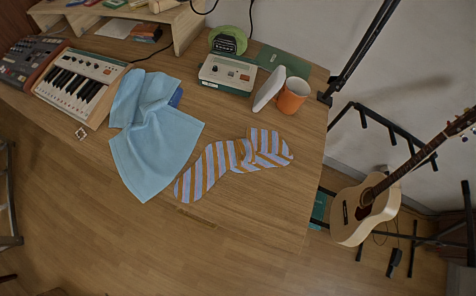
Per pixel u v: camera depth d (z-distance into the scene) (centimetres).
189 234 107.5
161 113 52.4
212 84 54.8
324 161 121.7
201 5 58.5
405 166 56.0
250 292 93.0
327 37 53.9
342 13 43.8
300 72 59.6
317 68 62.7
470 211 38.8
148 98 53.8
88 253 100.4
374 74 54.4
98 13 53.7
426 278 82.9
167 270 98.7
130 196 116.2
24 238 100.3
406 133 54.9
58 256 97.8
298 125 52.2
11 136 134.5
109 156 48.2
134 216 111.2
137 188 45.0
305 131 51.4
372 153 90.2
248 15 61.5
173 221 110.5
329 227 97.5
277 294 91.7
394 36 39.2
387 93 56.9
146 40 66.1
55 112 54.5
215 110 53.8
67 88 51.2
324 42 56.2
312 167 47.0
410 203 104.6
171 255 102.3
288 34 61.1
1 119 143.1
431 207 94.4
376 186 70.2
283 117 53.2
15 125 139.3
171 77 58.8
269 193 44.5
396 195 60.2
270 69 59.5
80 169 122.8
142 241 105.2
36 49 61.0
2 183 116.0
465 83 32.7
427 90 44.3
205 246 104.7
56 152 128.0
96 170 122.7
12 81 53.6
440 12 25.5
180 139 49.9
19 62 58.3
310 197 43.8
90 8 54.3
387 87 54.9
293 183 45.4
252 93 56.5
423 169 73.8
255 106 50.4
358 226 73.0
